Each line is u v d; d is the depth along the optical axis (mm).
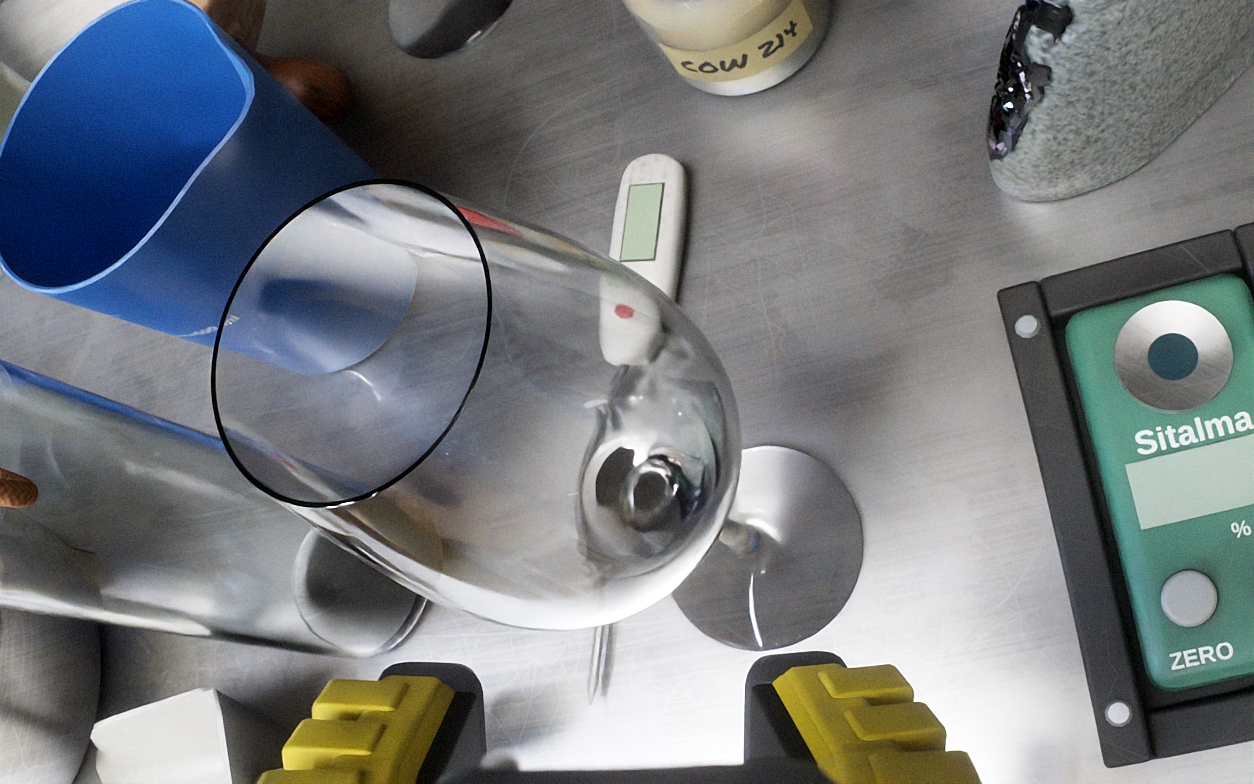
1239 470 300
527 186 466
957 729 346
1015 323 353
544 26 487
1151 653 299
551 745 397
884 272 396
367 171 453
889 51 418
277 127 385
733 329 413
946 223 392
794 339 402
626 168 450
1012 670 344
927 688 353
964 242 387
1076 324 330
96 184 436
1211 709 306
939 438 373
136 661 483
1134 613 308
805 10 410
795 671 147
